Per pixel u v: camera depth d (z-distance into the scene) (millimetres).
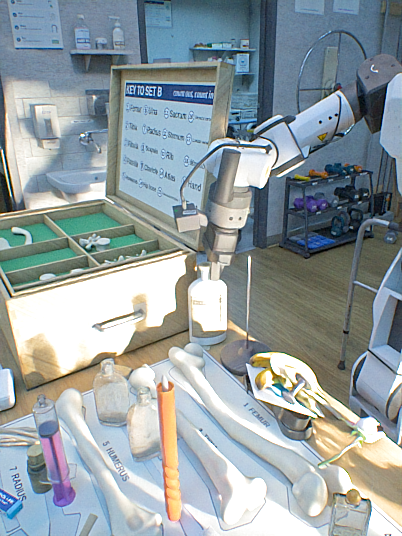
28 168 2392
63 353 868
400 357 1021
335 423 770
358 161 4019
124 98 1297
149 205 1221
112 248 1110
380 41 3651
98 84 2455
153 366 917
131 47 2491
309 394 783
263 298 2851
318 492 576
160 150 1141
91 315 875
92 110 2403
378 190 4305
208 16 6747
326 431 753
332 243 3625
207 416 784
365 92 966
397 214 4470
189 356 852
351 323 2567
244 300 2826
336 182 3941
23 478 665
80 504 625
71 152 2495
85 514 611
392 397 1044
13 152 2316
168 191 1124
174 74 1054
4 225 1246
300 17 3097
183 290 992
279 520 603
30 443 717
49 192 2499
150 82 1156
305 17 3122
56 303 823
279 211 3642
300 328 2514
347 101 1000
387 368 1060
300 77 3163
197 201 1014
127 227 1192
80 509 618
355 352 2301
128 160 1310
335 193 3790
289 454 655
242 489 595
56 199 2535
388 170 4266
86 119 2481
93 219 1334
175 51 6632
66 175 2393
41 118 2252
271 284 3044
